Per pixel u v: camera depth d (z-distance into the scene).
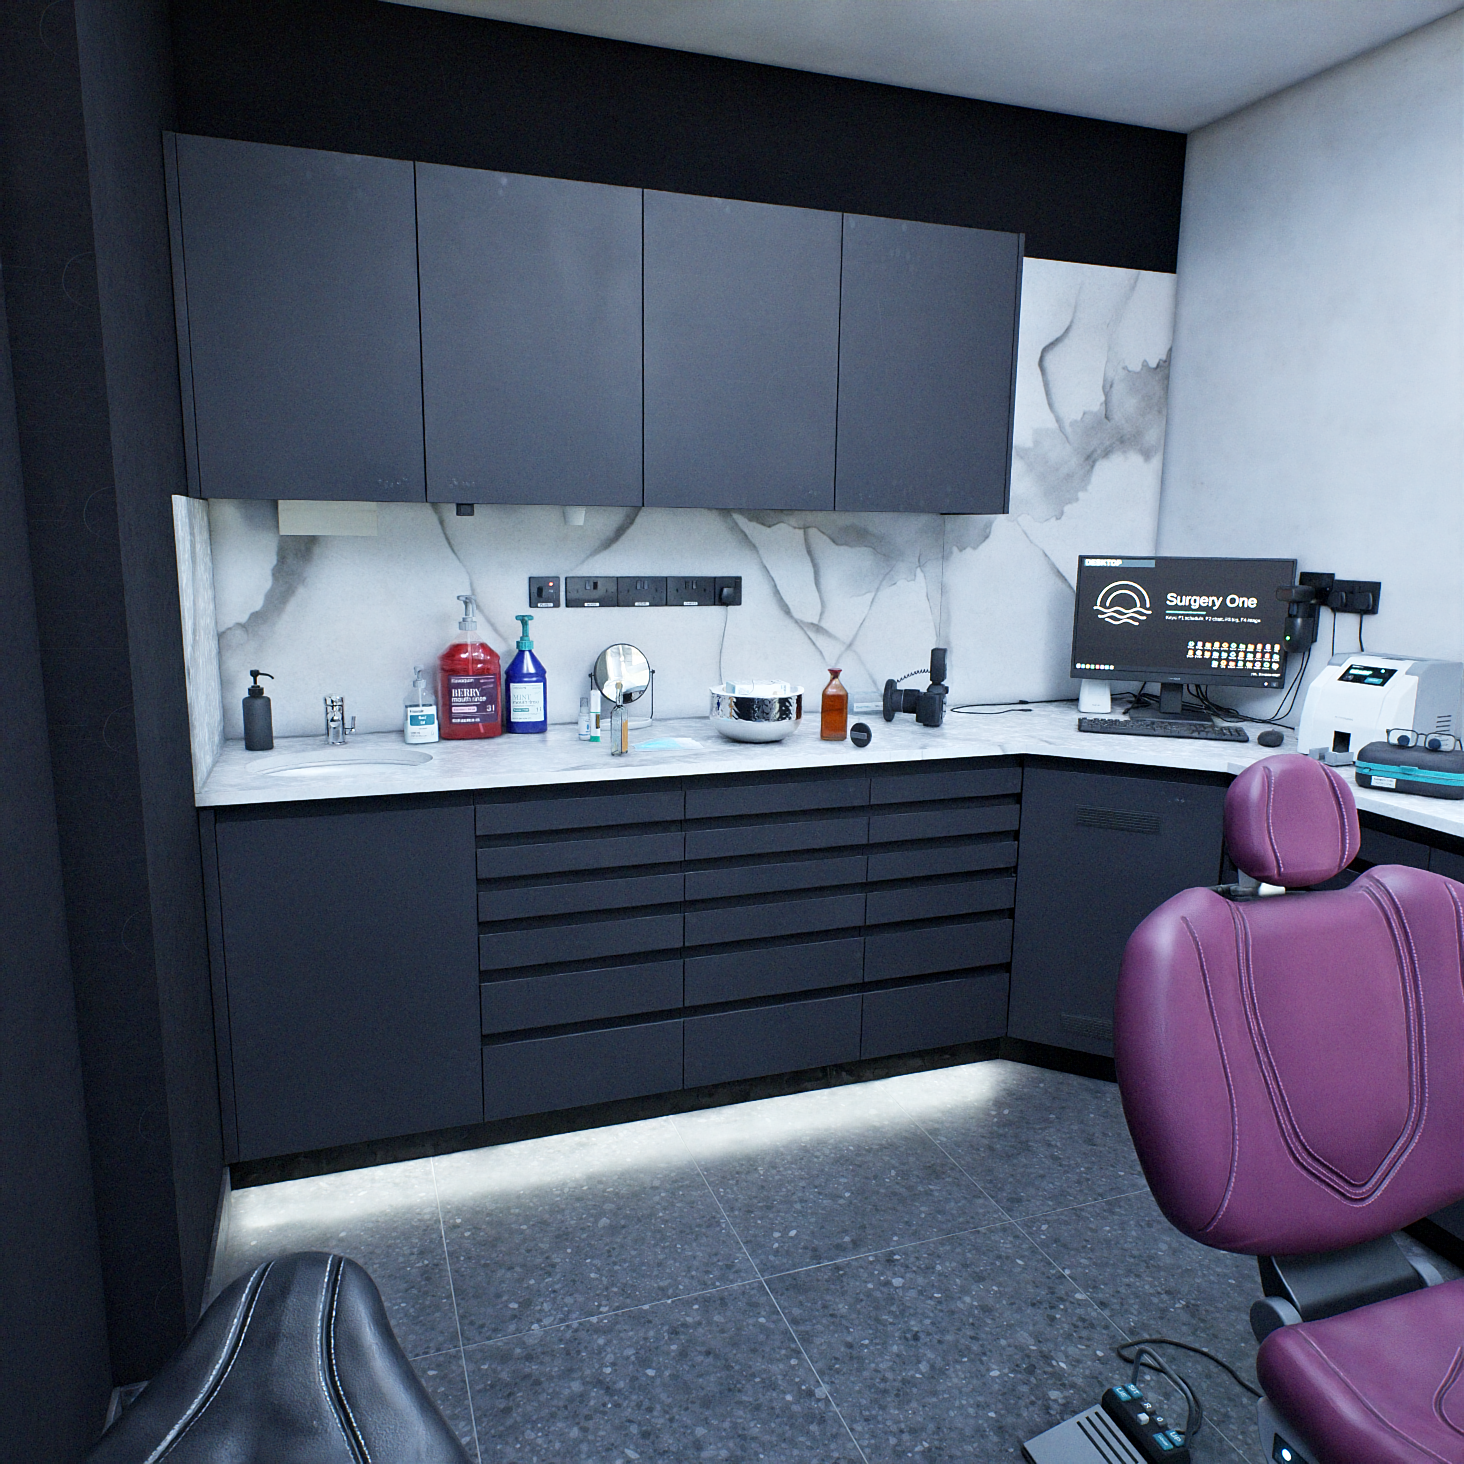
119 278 1.717
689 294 2.702
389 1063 2.536
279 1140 2.481
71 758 1.637
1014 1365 2.027
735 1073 2.849
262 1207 2.466
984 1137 2.791
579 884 2.616
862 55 2.957
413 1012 2.534
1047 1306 2.183
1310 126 3.070
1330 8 2.660
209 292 2.357
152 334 2.027
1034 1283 2.249
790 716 2.852
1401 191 2.823
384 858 2.451
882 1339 2.088
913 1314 2.156
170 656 2.045
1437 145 2.727
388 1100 2.550
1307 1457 1.237
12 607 1.473
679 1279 2.247
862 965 2.923
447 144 2.788
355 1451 0.870
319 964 2.443
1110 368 3.544
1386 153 2.857
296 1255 1.014
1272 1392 1.231
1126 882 2.915
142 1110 1.757
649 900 2.684
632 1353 2.044
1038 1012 3.074
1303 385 3.133
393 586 2.920
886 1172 2.632
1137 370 3.580
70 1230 1.604
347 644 2.906
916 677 3.500
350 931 2.454
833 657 3.390
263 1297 0.967
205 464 2.411
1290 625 3.110
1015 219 3.352
